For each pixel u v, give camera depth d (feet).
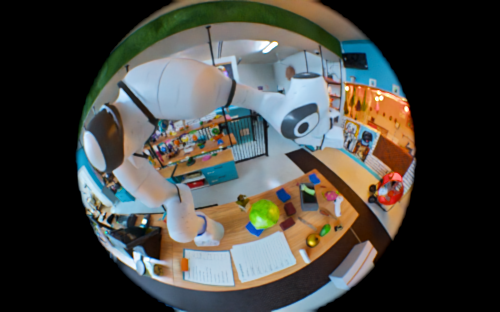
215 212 1.942
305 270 1.633
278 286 1.339
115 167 0.206
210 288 0.533
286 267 0.809
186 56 5.254
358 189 3.598
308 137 1.029
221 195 5.817
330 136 0.777
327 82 5.384
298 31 1.966
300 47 3.533
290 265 0.820
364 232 1.476
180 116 0.391
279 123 0.630
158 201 0.589
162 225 1.537
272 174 6.698
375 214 1.660
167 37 1.155
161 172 5.547
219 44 4.761
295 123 0.560
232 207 2.023
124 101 0.180
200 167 5.430
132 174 0.407
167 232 1.407
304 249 0.996
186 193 1.043
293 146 9.231
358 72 2.388
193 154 4.712
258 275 0.775
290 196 1.924
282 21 1.612
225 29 1.990
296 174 6.263
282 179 6.163
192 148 5.049
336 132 0.741
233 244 1.323
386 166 2.250
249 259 1.049
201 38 2.239
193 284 0.533
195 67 0.273
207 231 1.148
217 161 5.691
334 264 1.237
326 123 0.655
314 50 3.320
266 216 1.289
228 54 7.537
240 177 6.939
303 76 0.446
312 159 7.156
